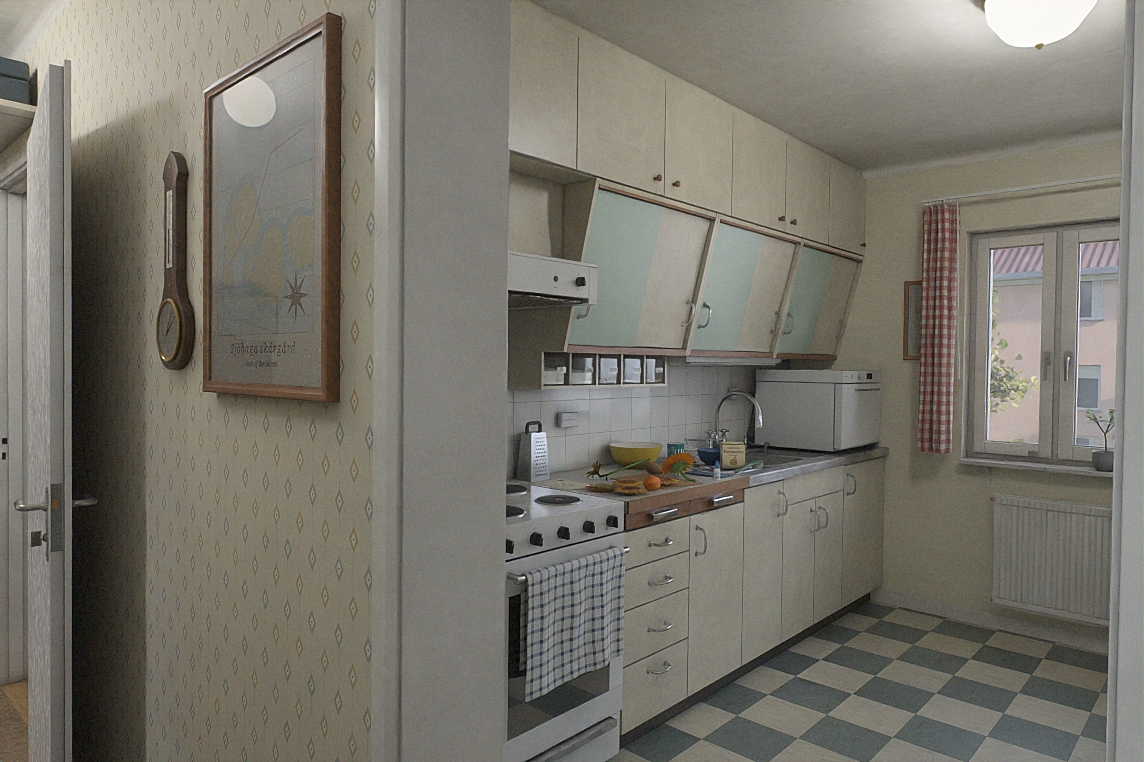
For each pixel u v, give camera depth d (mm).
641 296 2911
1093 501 3565
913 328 4107
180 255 1624
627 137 2660
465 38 1143
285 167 1282
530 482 2819
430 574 1116
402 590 1081
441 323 1121
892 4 2320
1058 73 2845
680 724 2780
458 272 1143
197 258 1593
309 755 1272
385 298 1083
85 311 2167
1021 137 3637
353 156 1164
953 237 3842
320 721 1246
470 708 1180
